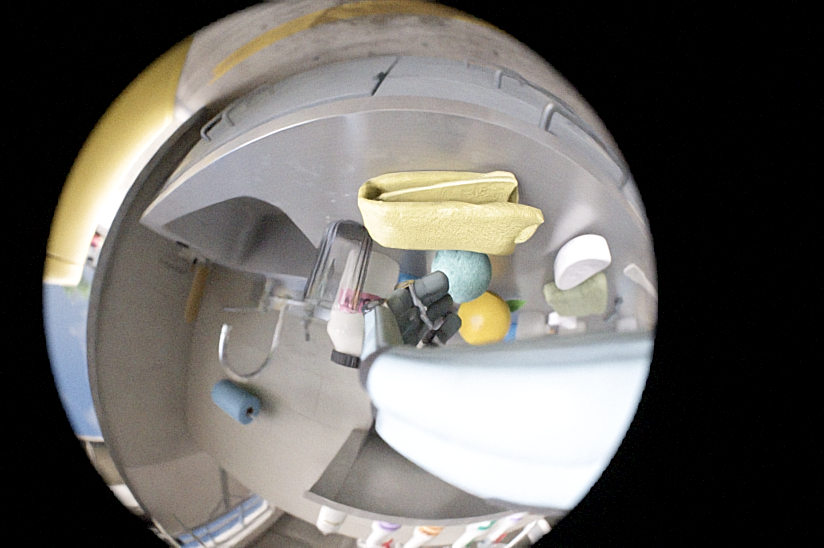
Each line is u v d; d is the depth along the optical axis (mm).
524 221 81
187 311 627
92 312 252
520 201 97
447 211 104
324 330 751
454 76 111
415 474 348
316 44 242
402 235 138
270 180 158
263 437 693
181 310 888
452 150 87
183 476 605
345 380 679
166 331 781
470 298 167
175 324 847
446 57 209
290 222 637
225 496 683
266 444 680
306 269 572
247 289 921
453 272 161
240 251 656
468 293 161
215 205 496
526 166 66
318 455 616
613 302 90
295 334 781
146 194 481
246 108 281
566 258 99
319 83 180
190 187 167
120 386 393
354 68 196
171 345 816
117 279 430
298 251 596
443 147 87
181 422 798
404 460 424
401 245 150
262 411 730
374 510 209
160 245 675
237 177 154
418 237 134
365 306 101
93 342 242
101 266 295
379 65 178
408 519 165
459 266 156
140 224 509
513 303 272
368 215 141
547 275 164
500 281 239
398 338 65
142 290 603
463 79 104
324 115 86
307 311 599
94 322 262
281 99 192
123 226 404
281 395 727
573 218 70
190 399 880
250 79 394
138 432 407
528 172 69
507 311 244
